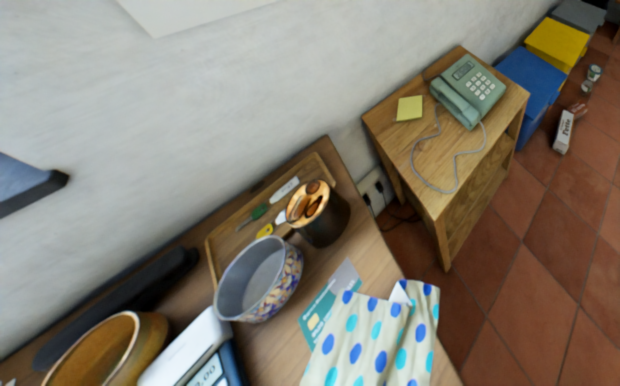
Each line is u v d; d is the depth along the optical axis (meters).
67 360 0.288
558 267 0.909
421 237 0.964
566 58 1.314
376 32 0.630
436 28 0.829
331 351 0.342
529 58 1.302
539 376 0.711
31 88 0.269
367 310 0.375
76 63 0.287
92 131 0.317
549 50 1.365
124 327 0.331
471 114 0.649
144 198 0.387
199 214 0.463
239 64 0.419
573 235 0.990
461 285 0.860
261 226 0.453
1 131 0.264
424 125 0.673
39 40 0.262
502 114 0.712
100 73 0.304
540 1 1.641
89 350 0.306
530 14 1.578
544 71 1.224
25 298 0.323
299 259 0.409
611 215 1.053
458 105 0.667
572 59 1.309
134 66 0.325
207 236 0.431
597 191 1.128
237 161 0.480
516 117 0.852
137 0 0.300
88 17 0.282
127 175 0.361
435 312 0.381
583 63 1.860
